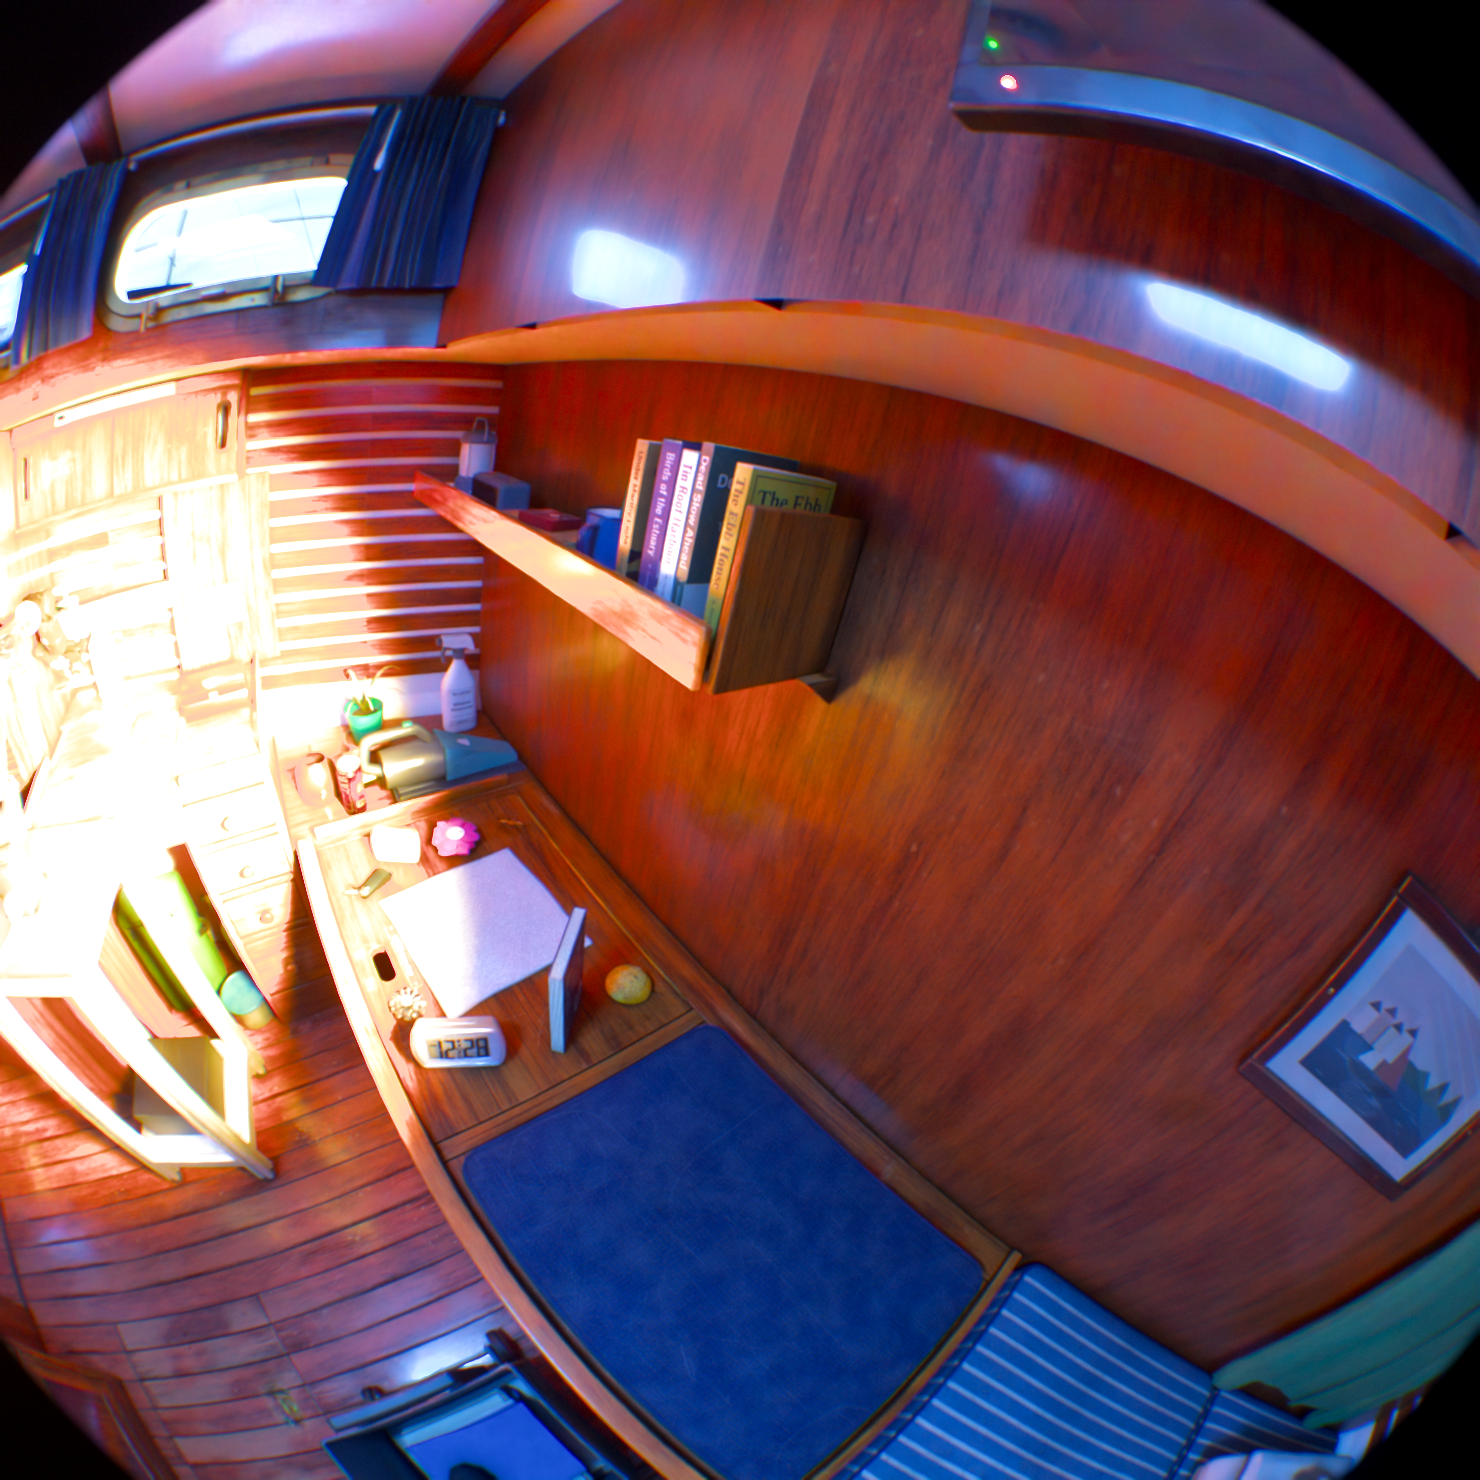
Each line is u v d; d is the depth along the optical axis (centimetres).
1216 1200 37.5
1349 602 25.1
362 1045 66.8
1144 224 10.7
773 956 84.8
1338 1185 25.1
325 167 31.5
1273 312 9.0
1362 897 27.3
